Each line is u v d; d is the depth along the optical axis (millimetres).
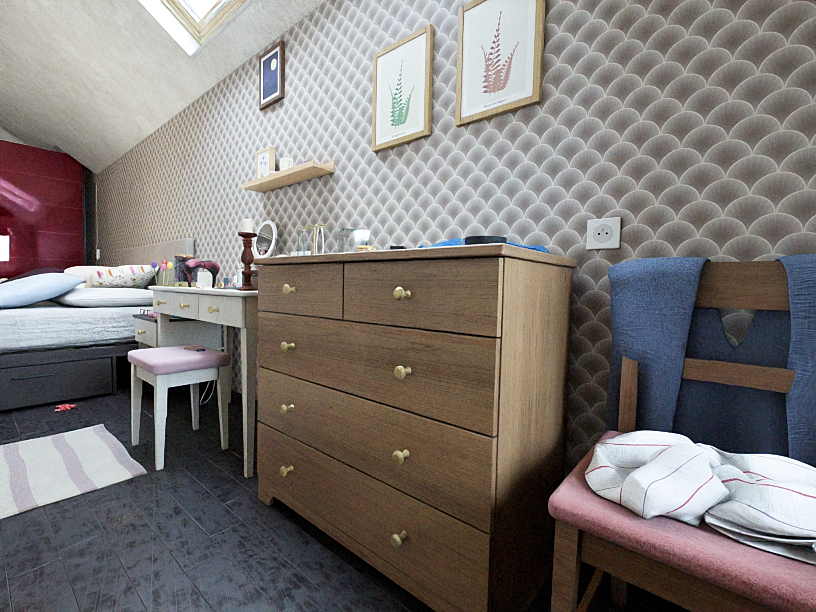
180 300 1863
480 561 774
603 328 1046
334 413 1073
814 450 706
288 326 1217
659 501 530
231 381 2463
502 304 751
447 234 1376
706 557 481
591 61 1052
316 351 1122
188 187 2938
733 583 461
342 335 1043
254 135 2263
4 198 4353
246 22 2075
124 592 954
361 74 1652
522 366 835
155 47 2511
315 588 981
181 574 1016
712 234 890
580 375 1088
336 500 1076
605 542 577
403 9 1489
